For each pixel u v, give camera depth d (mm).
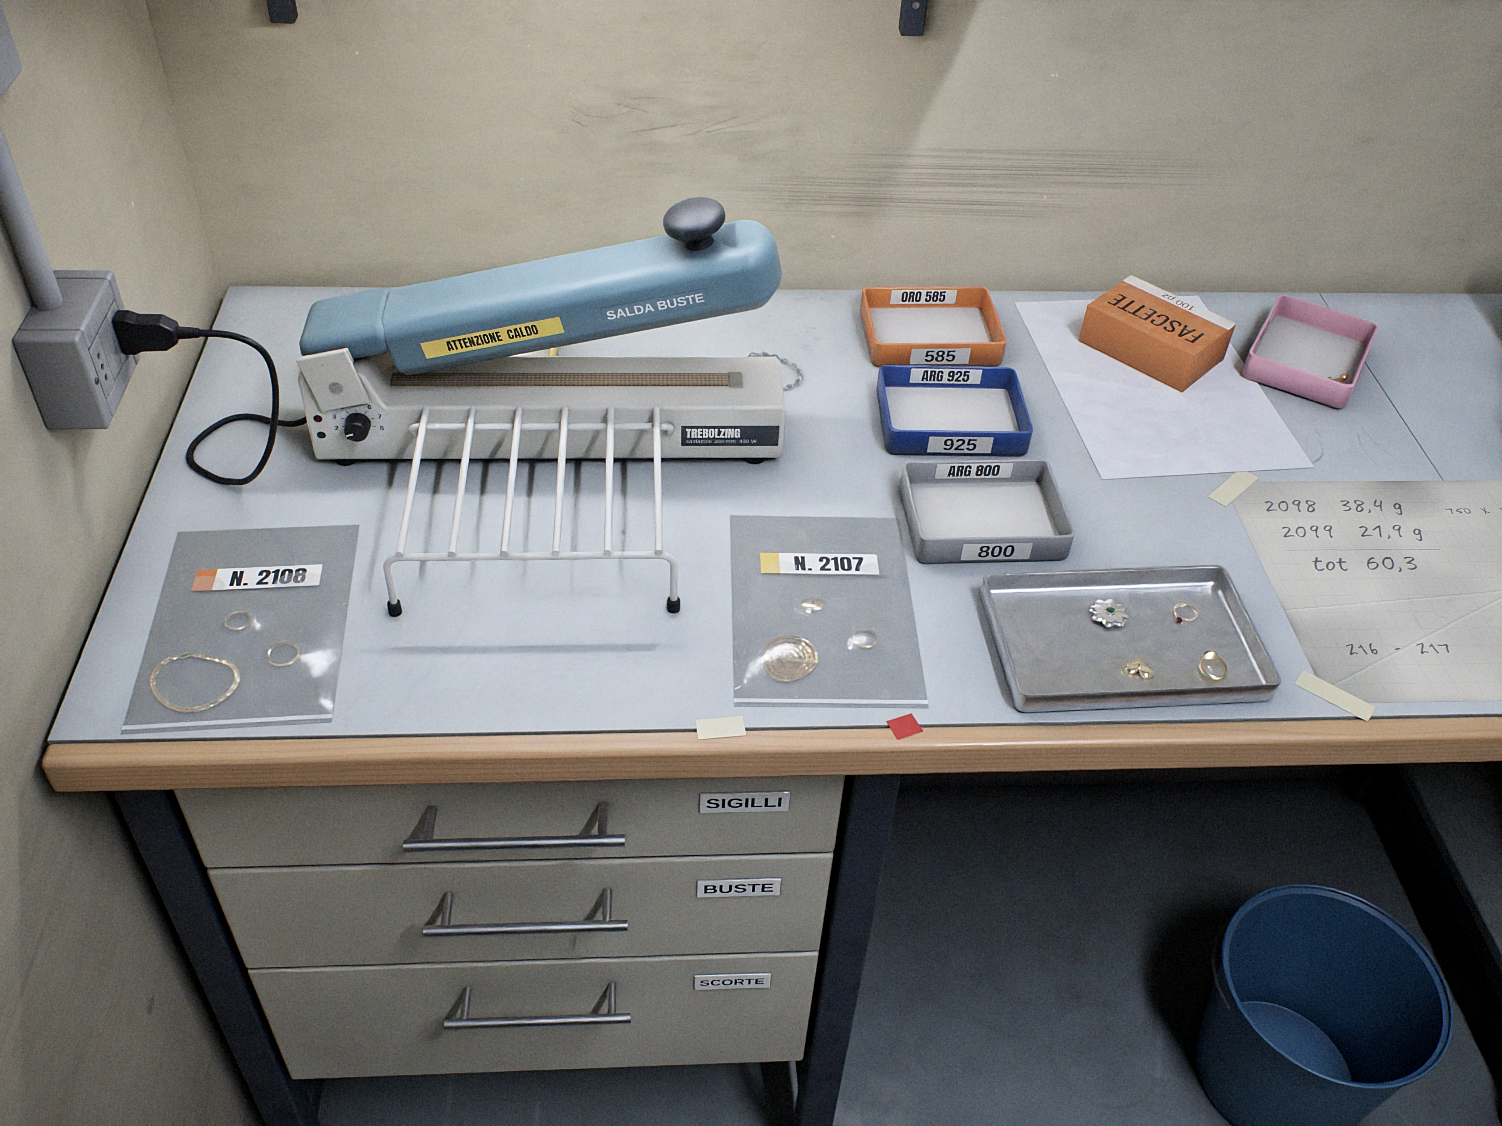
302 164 1353
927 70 1325
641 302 1123
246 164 1349
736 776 1030
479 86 1309
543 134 1346
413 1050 1395
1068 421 1321
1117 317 1374
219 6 1242
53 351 975
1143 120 1375
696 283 1115
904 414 1308
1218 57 1334
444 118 1329
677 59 1302
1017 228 1452
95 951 1105
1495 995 1896
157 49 1264
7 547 960
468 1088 1733
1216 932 1949
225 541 1144
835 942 1300
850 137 1369
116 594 1095
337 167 1357
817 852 1201
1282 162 1418
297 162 1351
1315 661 1102
